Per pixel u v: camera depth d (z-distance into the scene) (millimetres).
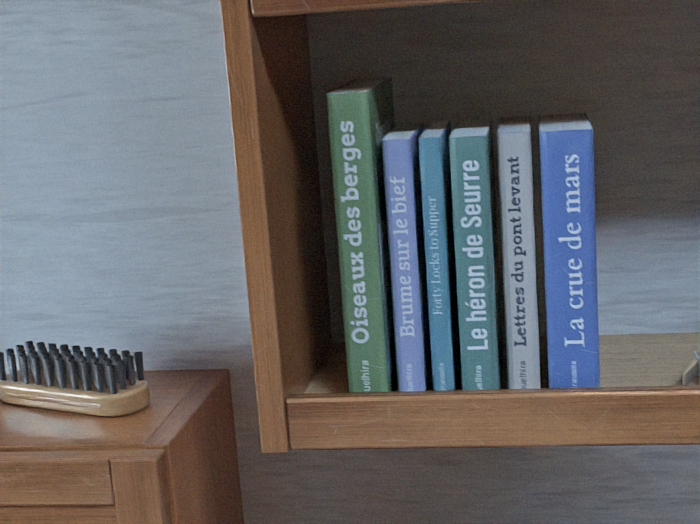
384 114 829
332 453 976
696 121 873
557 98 884
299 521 994
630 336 908
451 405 751
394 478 972
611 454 941
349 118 750
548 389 746
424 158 756
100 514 808
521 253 761
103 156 947
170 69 923
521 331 773
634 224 897
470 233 756
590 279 755
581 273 755
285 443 773
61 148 951
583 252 752
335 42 899
